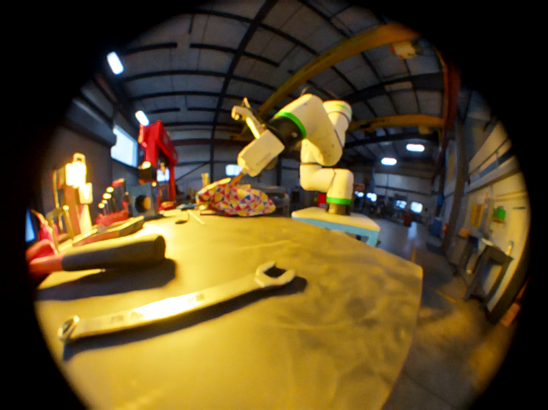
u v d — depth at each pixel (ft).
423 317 2.313
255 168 0.796
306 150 1.974
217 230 0.585
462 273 2.765
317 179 2.101
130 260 0.200
